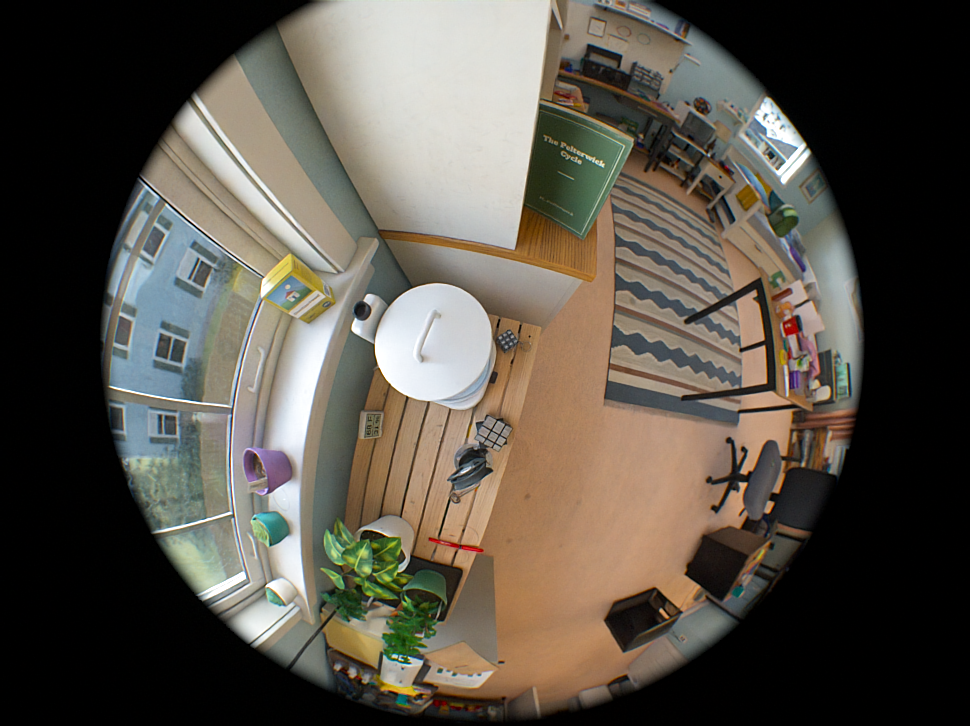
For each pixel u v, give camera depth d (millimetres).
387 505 447
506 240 378
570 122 205
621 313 1209
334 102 132
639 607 600
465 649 232
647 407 1074
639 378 1115
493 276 513
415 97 143
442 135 197
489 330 296
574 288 465
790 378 336
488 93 135
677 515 870
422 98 145
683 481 936
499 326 553
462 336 291
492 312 730
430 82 124
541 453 1043
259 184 138
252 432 273
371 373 600
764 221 902
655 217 1426
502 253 410
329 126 168
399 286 642
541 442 1057
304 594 188
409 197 317
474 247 413
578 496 975
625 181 1535
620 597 708
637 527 886
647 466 990
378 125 180
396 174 268
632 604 658
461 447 484
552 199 365
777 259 1005
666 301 1231
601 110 1473
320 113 143
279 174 154
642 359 1141
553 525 936
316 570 304
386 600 347
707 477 916
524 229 412
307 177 200
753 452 893
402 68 103
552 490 991
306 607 170
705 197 1624
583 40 649
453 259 484
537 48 74
